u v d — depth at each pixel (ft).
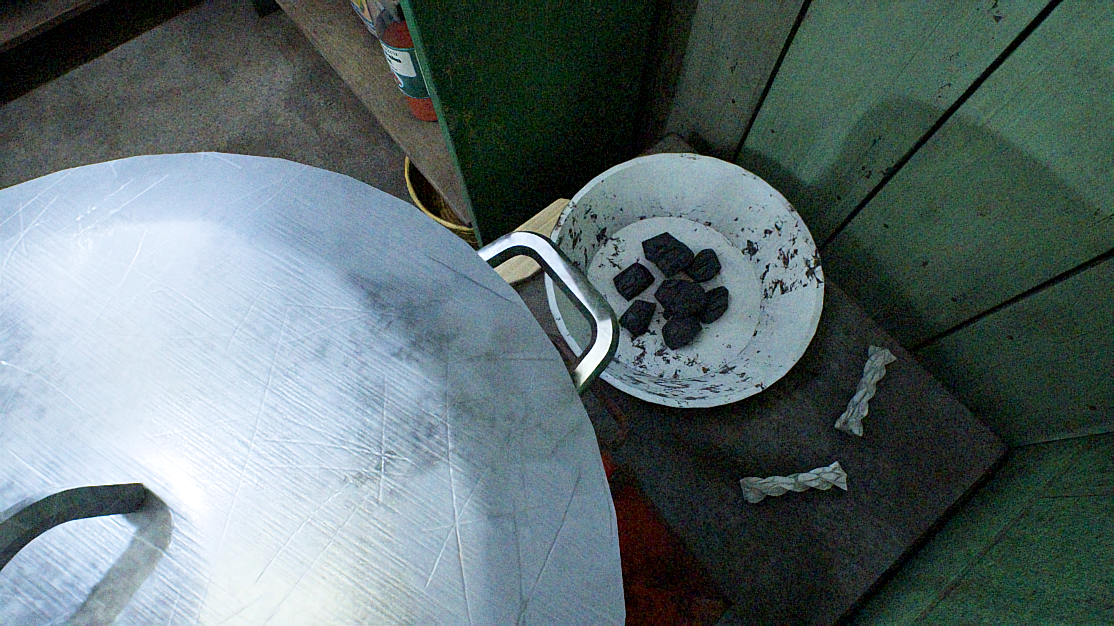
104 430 0.555
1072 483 1.872
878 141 1.968
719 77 2.393
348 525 0.535
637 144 3.287
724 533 2.076
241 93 4.447
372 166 4.221
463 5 1.662
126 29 4.660
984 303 2.037
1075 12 1.343
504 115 2.181
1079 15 1.340
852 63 1.867
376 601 0.516
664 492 2.125
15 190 0.714
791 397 2.234
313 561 0.522
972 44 1.550
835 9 1.801
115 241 0.648
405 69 2.645
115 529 0.524
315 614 0.509
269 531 0.527
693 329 2.246
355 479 0.550
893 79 1.788
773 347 2.145
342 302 0.620
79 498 0.472
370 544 0.531
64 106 4.421
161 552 0.517
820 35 1.898
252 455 0.551
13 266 0.639
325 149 4.274
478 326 0.633
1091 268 1.663
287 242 0.650
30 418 0.562
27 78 4.508
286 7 3.258
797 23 1.959
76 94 4.456
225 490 0.537
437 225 0.694
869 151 2.023
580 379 0.724
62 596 0.507
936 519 2.085
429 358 0.603
